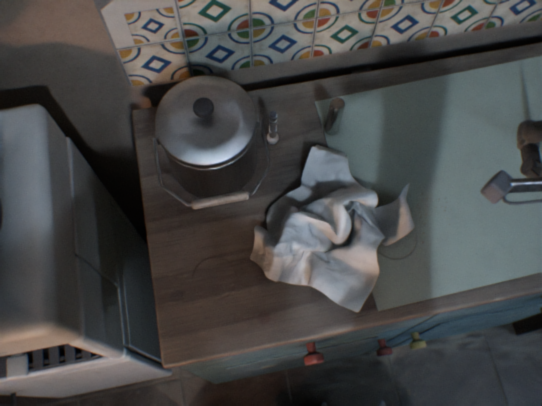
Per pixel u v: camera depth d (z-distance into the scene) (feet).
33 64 2.738
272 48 2.950
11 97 2.951
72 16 2.486
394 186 2.839
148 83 3.025
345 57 3.221
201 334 2.565
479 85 3.065
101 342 2.705
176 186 2.837
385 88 3.055
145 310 4.024
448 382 4.983
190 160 2.386
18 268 2.174
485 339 5.131
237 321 2.588
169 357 2.527
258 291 2.640
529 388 4.968
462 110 3.006
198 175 2.519
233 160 2.435
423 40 3.215
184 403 4.913
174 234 2.742
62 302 2.229
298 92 3.046
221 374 3.741
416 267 2.683
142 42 2.698
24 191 2.294
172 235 2.740
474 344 5.108
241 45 2.874
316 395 4.937
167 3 2.486
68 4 2.414
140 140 2.933
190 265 2.685
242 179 2.722
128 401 4.911
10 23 2.452
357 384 4.973
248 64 3.043
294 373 5.005
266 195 2.821
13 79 2.815
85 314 2.515
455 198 2.817
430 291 2.641
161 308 2.608
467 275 2.670
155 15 2.541
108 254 3.180
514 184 1.576
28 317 2.105
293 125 2.971
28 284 2.151
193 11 2.566
